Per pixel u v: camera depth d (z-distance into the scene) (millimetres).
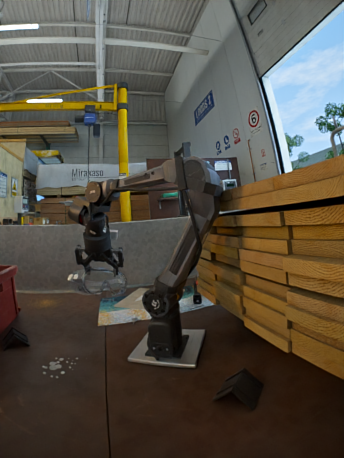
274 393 208
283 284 292
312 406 160
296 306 243
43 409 174
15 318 466
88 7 3367
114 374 291
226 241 442
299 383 214
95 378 274
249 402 194
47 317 511
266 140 4306
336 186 201
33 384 224
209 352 357
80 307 614
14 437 109
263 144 4401
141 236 944
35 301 623
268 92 4248
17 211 1943
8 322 416
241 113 5142
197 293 646
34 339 377
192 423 175
